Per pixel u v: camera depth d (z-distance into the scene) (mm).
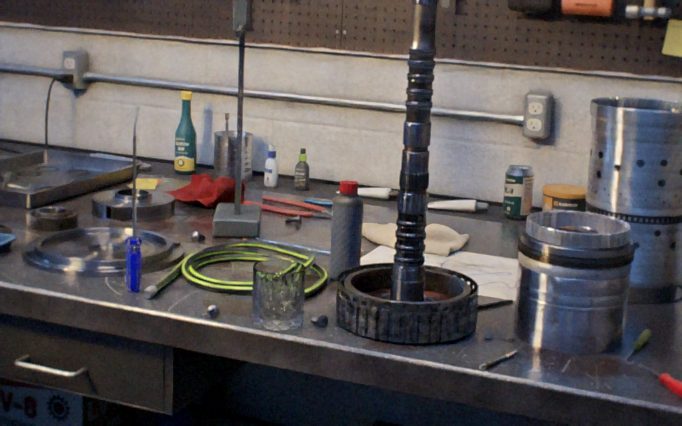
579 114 2583
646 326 1823
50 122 3153
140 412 3018
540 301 1682
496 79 2642
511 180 2528
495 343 1705
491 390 1580
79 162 2855
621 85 2535
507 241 2339
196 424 2960
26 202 2404
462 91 2679
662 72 2476
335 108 2813
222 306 1818
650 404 1499
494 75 2642
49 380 1903
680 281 2100
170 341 1773
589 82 2561
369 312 1687
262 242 2167
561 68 2559
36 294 1858
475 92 2667
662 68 2474
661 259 1941
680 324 1842
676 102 2036
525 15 2567
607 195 1944
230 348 1733
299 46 2797
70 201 2506
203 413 3033
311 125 2849
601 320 1670
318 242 2255
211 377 1934
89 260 1964
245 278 1980
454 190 2734
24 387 2761
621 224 1738
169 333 1771
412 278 1743
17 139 3210
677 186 1914
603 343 1682
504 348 1685
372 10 2706
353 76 2778
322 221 2435
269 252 2102
